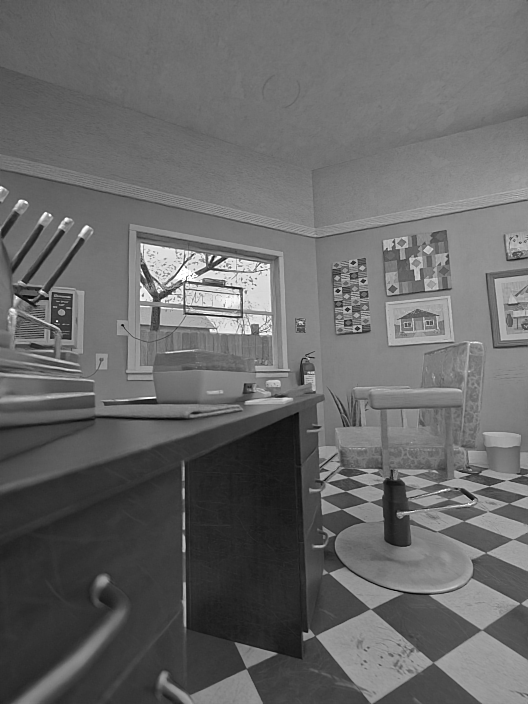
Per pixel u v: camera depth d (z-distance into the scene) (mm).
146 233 2659
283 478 923
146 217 2673
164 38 2156
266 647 901
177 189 2822
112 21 2041
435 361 1482
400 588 1132
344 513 1832
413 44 2245
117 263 2531
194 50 2242
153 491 297
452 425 1223
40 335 2124
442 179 3094
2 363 215
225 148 3088
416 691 764
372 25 2116
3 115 2275
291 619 884
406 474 2547
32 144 2342
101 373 2401
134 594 265
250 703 749
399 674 811
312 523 1014
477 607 1039
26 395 242
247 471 963
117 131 2634
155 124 2790
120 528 256
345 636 941
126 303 2532
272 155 3315
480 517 1713
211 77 2446
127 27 2080
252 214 3120
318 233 3450
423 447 1165
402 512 1338
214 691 782
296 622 878
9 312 249
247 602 930
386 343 3150
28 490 157
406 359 3076
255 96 2623
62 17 2006
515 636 915
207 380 683
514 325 2793
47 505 166
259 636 910
